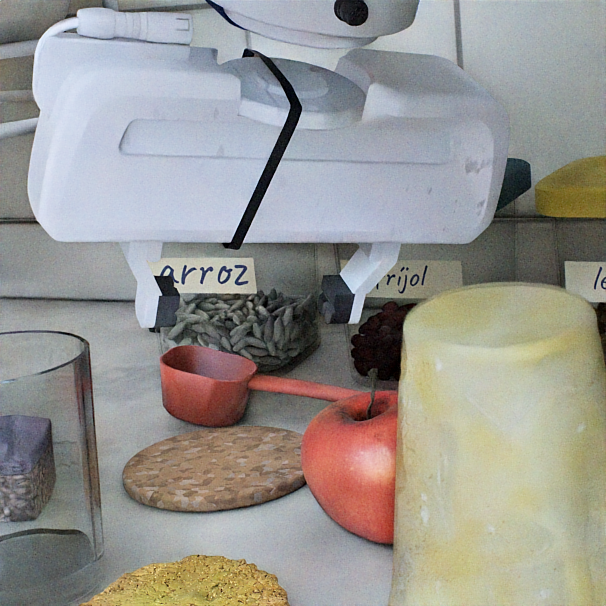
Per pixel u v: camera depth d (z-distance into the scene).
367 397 0.548
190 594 0.486
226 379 0.709
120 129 0.502
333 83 0.545
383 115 0.529
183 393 0.676
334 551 0.533
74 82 0.492
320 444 0.524
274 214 0.543
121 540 0.562
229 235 0.542
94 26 0.491
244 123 0.521
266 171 0.522
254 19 0.483
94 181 0.510
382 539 0.525
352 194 0.551
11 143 1.004
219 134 0.520
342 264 0.714
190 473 0.611
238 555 0.537
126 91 0.495
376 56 0.560
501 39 0.827
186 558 0.510
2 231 1.014
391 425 0.515
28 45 0.742
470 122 0.545
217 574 0.498
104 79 0.491
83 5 0.946
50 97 0.502
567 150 0.827
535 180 0.841
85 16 0.490
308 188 0.542
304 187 0.542
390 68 0.548
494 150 0.555
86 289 0.995
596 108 0.813
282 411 0.708
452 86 0.542
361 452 0.511
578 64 0.811
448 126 0.547
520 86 0.829
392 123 0.537
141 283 0.550
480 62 0.836
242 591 0.480
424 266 0.694
